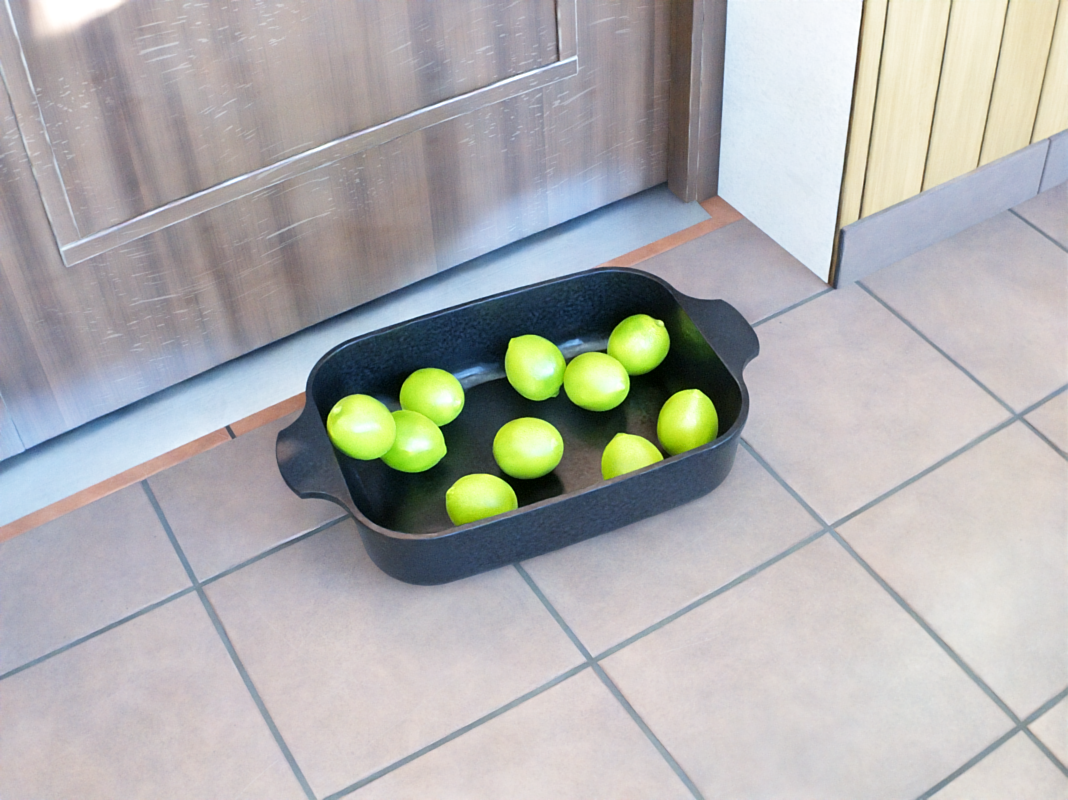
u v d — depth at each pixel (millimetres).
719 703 990
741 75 1321
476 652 1035
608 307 1264
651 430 1194
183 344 1232
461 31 1182
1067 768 925
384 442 1101
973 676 994
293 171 1172
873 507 1124
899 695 984
